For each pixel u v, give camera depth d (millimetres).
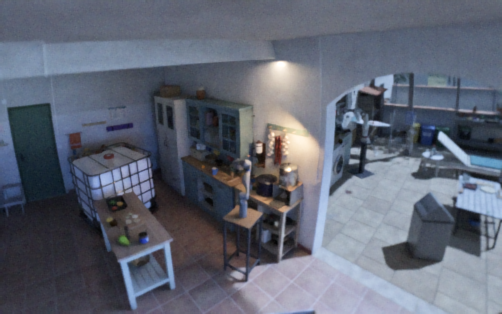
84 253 2883
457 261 1976
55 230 3334
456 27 1407
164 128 4913
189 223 3665
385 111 6640
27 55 1557
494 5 752
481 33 1274
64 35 1316
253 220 2439
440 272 1920
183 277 2516
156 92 5752
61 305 2026
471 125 4371
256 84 3400
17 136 4037
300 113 2803
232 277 2471
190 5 861
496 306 1394
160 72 5796
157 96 5017
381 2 796
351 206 3527
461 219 2574
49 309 1958
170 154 4820
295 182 2710
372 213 3223
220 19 1219
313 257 2606
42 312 1911
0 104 3860
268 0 816
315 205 2629
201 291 2293
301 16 1167
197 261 2787
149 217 2650
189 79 4912
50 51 1652
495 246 1988
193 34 1901
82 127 4787
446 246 2018
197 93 4286
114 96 5182
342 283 2128
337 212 3448
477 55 1307
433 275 1910
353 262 2385
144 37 1871
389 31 1857
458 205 2344
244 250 2931
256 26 1557
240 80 3673
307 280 2268
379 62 1965
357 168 4794
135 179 3732
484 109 6048
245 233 3169
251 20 1288
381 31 1919
